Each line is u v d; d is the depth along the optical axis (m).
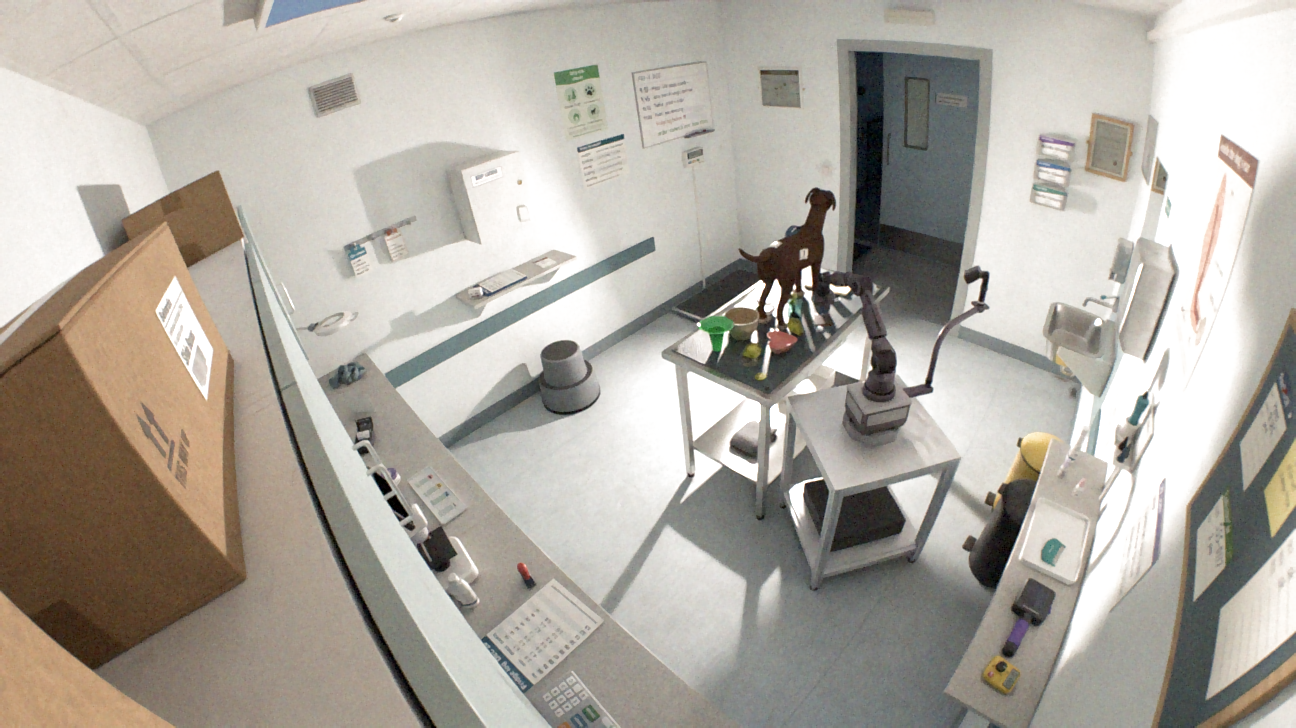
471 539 1.525
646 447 3.041
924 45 2.557
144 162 1.311
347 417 2.184
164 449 0.173
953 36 2.384
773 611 2.035
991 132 2.534
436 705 0.147
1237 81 0.457
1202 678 0.241
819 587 2.061
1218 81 0.579
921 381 3.102
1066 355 1.881
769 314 2.454
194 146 1.705
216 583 0.183
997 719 0.766
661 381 3.560
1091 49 1.758
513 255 3.156
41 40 0.324
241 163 1.897
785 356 2.158
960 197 3.935
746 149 4.106
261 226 2.075
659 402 3.374
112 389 0.142
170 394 0.208
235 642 0.165
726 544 2.382
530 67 2.739
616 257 3.725
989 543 1.799
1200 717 0.204
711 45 3.613
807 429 1.939
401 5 1.430
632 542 2.481
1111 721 0.407
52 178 0.482
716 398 3.318
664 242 4.037
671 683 1.068
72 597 0.129
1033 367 2.978
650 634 2.044
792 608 2.027
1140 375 1.157
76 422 0.124
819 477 2.623
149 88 0.981
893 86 3.882
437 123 2.512
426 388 3.048
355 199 2.367
